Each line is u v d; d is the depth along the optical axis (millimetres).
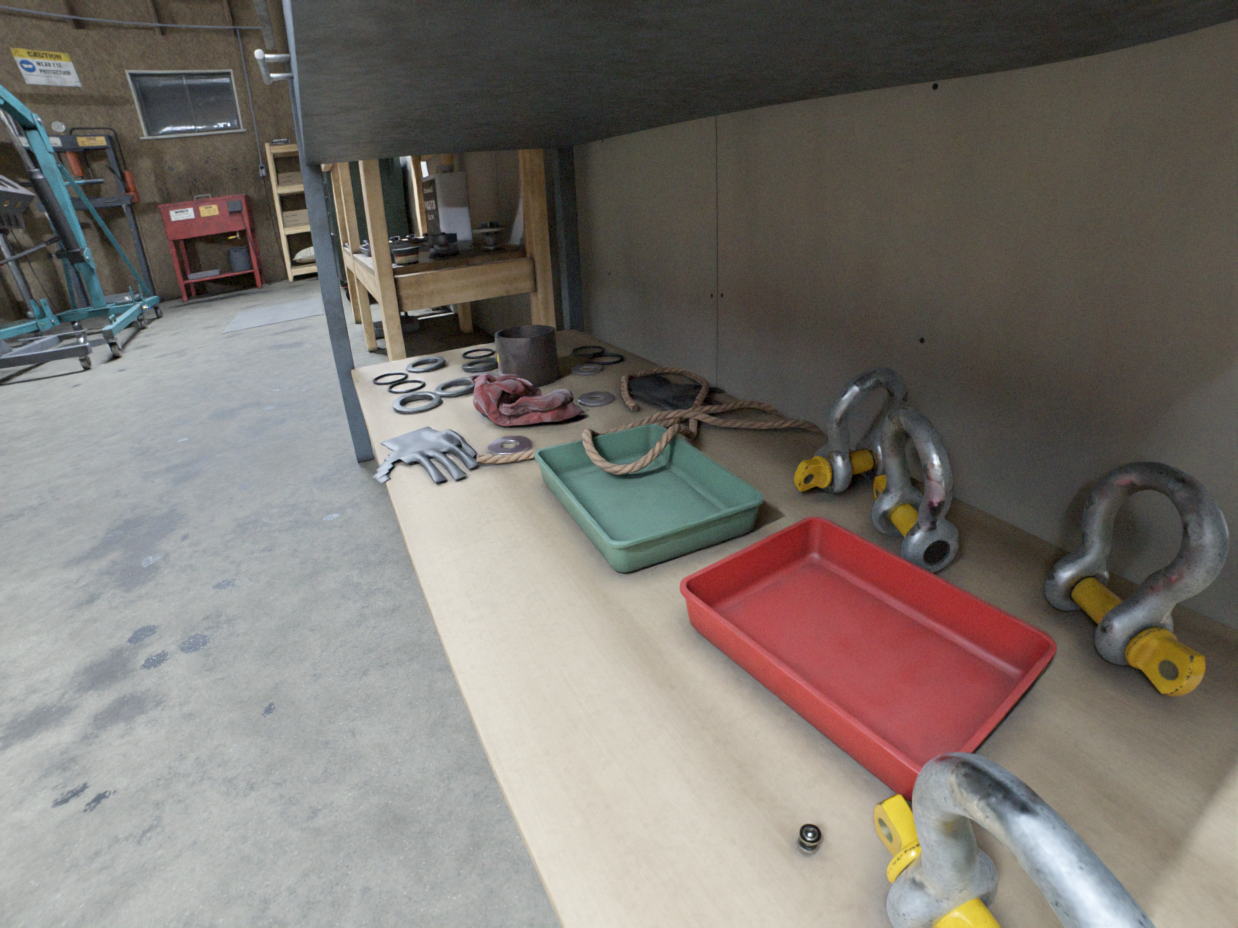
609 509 617
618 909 254
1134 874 247
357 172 3224
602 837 290
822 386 829
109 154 4338
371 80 432
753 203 861
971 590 457
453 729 614
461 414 912
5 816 507
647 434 729
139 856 467
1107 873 137
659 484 663
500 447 774
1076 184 462
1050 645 340
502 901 438
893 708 354
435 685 676
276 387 1913
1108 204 444
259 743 586
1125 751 304
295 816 507
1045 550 497
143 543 987
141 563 924
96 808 510
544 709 377
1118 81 415
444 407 947
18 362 2338
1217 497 421
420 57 383
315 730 607
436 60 397
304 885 446
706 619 416
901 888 218
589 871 272
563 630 450
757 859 273
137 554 952
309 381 1951
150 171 4766
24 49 4119
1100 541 389
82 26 4297
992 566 484
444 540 577
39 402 1991
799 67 477
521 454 736
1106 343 473
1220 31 364
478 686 397
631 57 437
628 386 970
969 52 394
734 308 966
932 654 394
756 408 853
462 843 488
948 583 409
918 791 202
